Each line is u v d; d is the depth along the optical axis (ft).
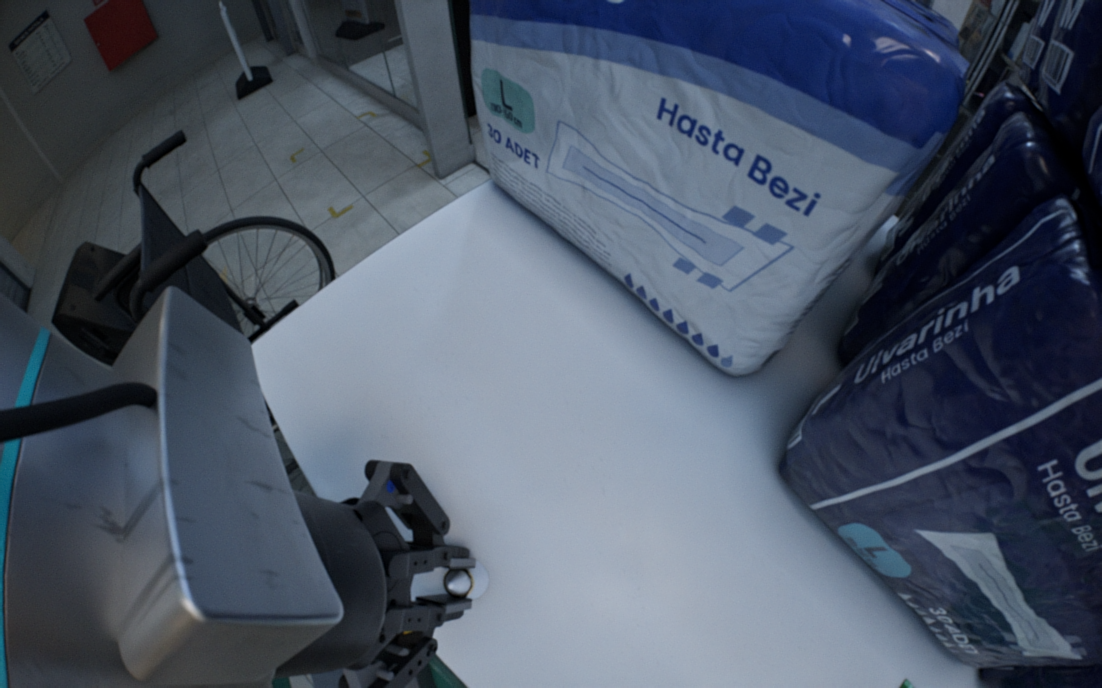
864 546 0.704
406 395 1.055
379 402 1.043
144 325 0.243
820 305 1.214
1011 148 0.410
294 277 4.804
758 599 0.779
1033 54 0.386
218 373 0.263
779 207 0.599
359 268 1.274
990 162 0.491
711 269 0.822
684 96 0.621
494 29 0.854
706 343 1.007
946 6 1.347
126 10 5.917
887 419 0.538
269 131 6.840
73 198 6.805
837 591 0.762
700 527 0.884
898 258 0.850
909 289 0.765
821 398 0.843
